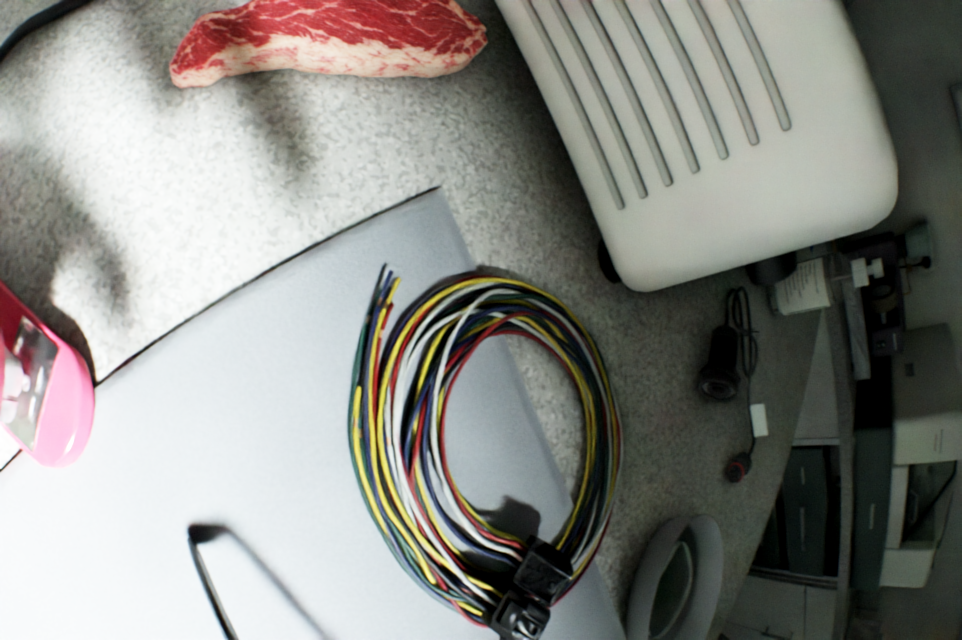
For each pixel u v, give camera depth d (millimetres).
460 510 138
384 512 121
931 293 724
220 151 110
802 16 73
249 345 109
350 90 137
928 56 459
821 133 85
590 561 169
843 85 72
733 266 137
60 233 76
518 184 175
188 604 87
